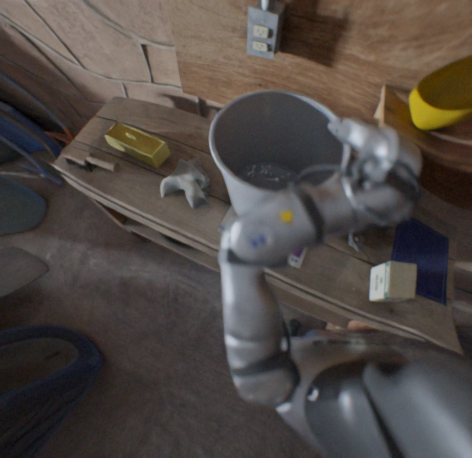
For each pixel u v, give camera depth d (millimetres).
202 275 1427
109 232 1520
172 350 1258
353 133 296
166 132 778
